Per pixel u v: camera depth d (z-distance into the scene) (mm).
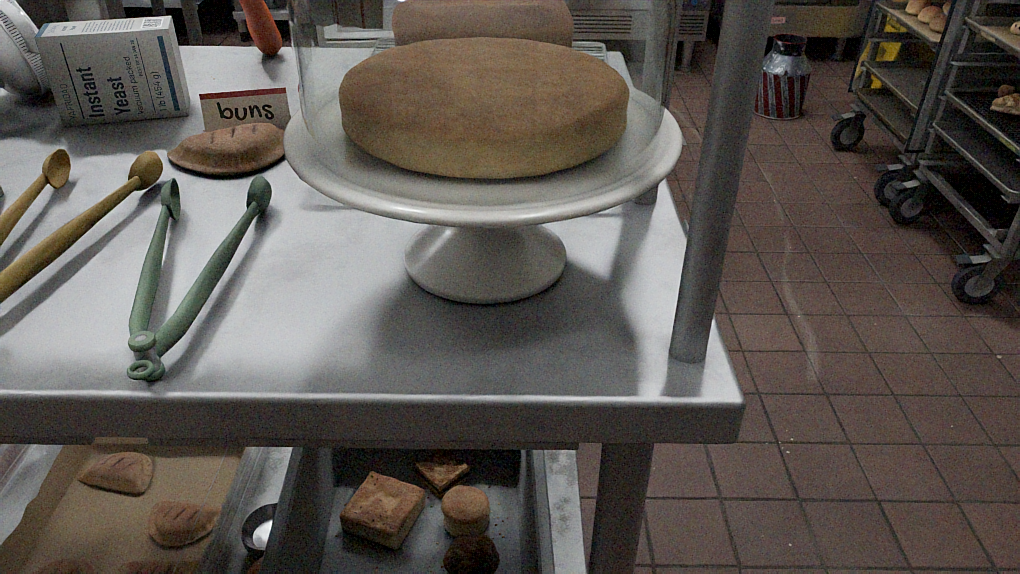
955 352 1976
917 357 1956
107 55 802
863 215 2559
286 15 3905
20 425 501
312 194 711
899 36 2756
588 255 630
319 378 503
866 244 2407
